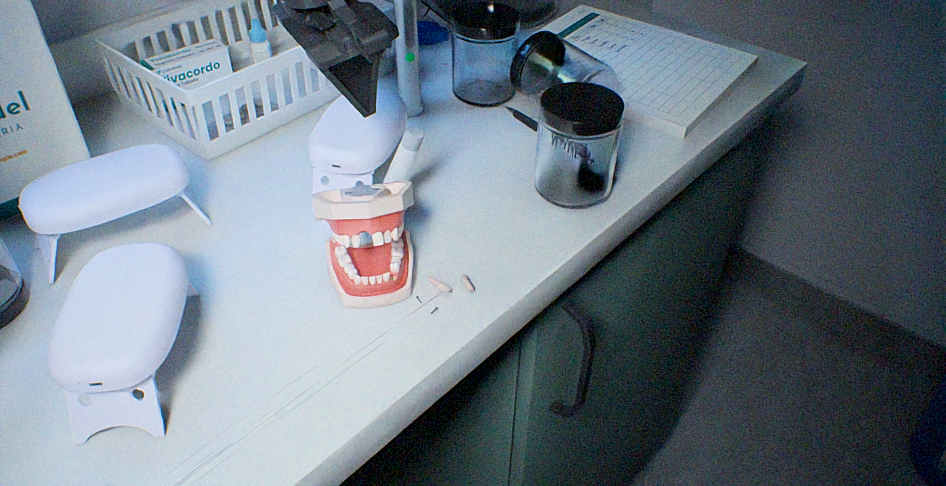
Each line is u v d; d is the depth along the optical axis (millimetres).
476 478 921
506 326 574
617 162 722
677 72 842
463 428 878
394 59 851
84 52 769
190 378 506
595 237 634
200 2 843
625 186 691
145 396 458
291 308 560
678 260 925
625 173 708
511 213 656
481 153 730
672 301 991
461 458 923
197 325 544
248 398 494
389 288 558
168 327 465
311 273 590
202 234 625
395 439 1045
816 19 1490
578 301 724
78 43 761
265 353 525
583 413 909
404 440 1023
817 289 1784
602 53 876
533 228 640
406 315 556
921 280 1600
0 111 588
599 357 857
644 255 815
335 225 526
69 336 448
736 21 1608
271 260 601
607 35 916
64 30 760
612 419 1029
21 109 598
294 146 733
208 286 576
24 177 626
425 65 874
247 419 481
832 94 1540
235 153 722
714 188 904
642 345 976
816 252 1744
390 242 586
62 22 755
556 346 734
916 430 1526
